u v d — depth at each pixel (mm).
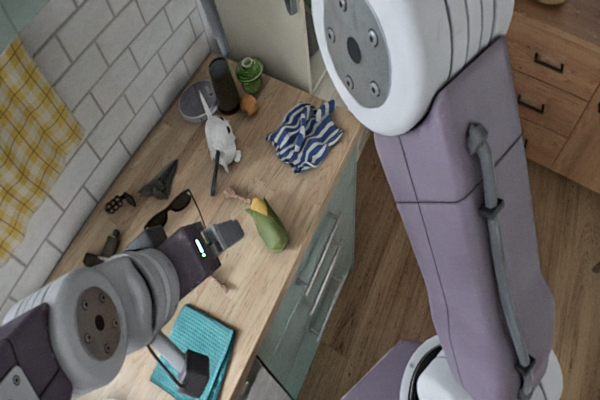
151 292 284
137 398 708
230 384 707
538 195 1826
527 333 214
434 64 147
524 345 202
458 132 165
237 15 1091
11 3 368
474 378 237
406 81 152
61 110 714
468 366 238
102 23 806
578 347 1455
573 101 1401
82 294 199
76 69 780
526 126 1624
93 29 789
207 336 747
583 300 1545
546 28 1279
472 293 201
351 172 1127
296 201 890
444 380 282
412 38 139
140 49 934
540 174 1883
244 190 923
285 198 898
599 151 1463
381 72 163
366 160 2051
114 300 228
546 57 1358
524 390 222
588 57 1249
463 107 164
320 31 198
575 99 1390
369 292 1694
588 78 1299
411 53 142
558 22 1269
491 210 174
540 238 1715
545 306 220
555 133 1552
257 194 913
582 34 1229
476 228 182
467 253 188
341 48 184
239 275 815
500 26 168
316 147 936
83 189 894
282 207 886
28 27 647
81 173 876
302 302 1050
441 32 143
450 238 197
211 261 347
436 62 147
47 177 729
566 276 1609
